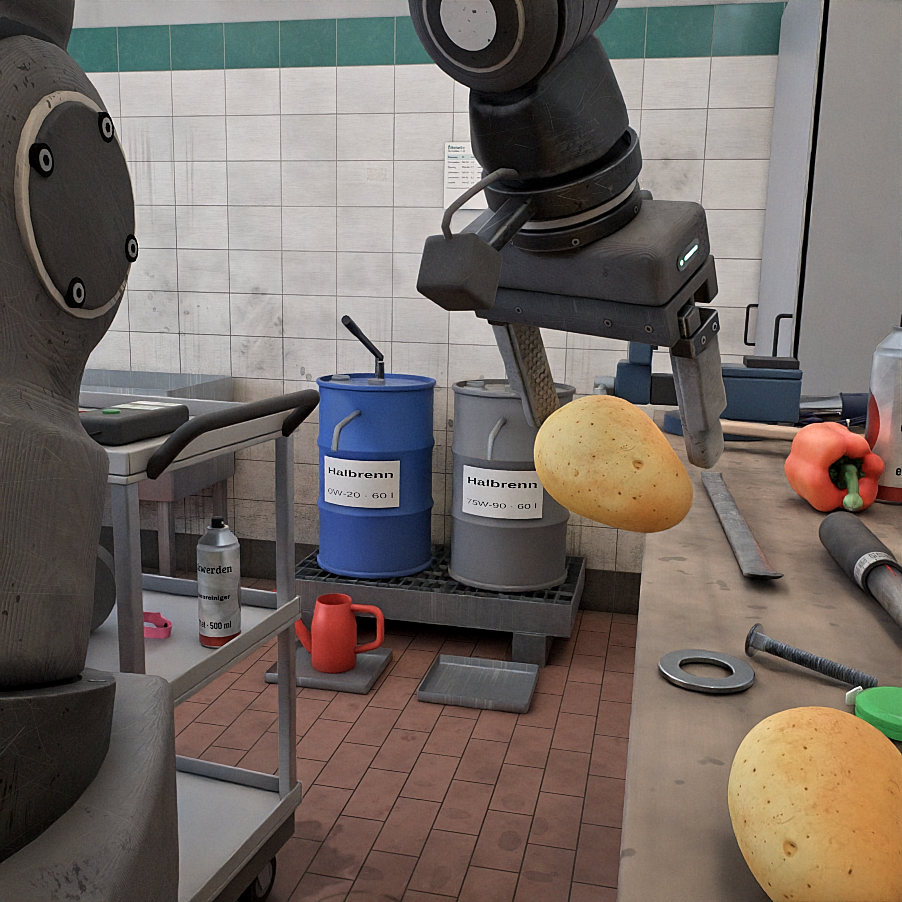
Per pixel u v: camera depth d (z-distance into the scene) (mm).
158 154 3283
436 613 2794
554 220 394
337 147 3140
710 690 532
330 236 3199
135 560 1184
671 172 2925
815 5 1993
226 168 3238
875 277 1986
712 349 428
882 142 1939
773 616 660
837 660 586
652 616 655
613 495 453
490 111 369
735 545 808
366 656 2796
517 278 436
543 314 442
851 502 890
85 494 282
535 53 343
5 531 250
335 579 2884
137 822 256
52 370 286
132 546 1176
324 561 2978
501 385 3012
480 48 346
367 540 2878
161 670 1375
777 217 2524
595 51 389
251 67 3156
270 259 3261
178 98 3231
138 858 248
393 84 3064
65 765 257
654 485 449
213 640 1455
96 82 3286
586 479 460
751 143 2860
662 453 460
